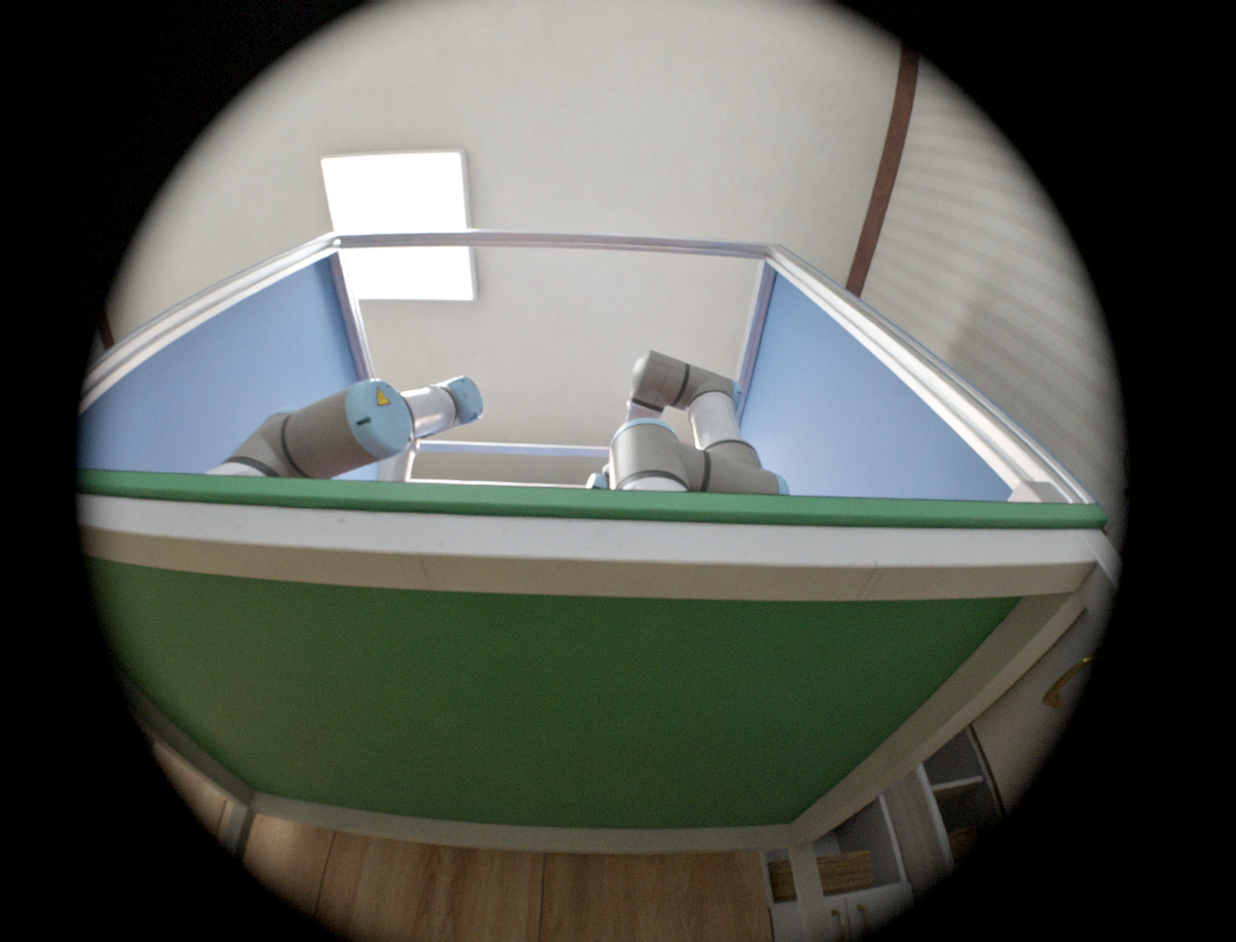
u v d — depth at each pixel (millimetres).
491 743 604
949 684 500
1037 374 923
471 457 2249
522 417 2107
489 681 496
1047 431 898
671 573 320
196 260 1636
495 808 801
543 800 760
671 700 519
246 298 911
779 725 566
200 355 797
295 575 328
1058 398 865
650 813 806
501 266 1702
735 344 1884
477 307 1798
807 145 1431
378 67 1284
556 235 1190
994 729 568
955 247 1178
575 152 1467
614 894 987
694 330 1850
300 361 1131
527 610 415
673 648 451
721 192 1538
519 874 1011
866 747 627
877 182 1479
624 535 330
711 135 1428
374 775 715
